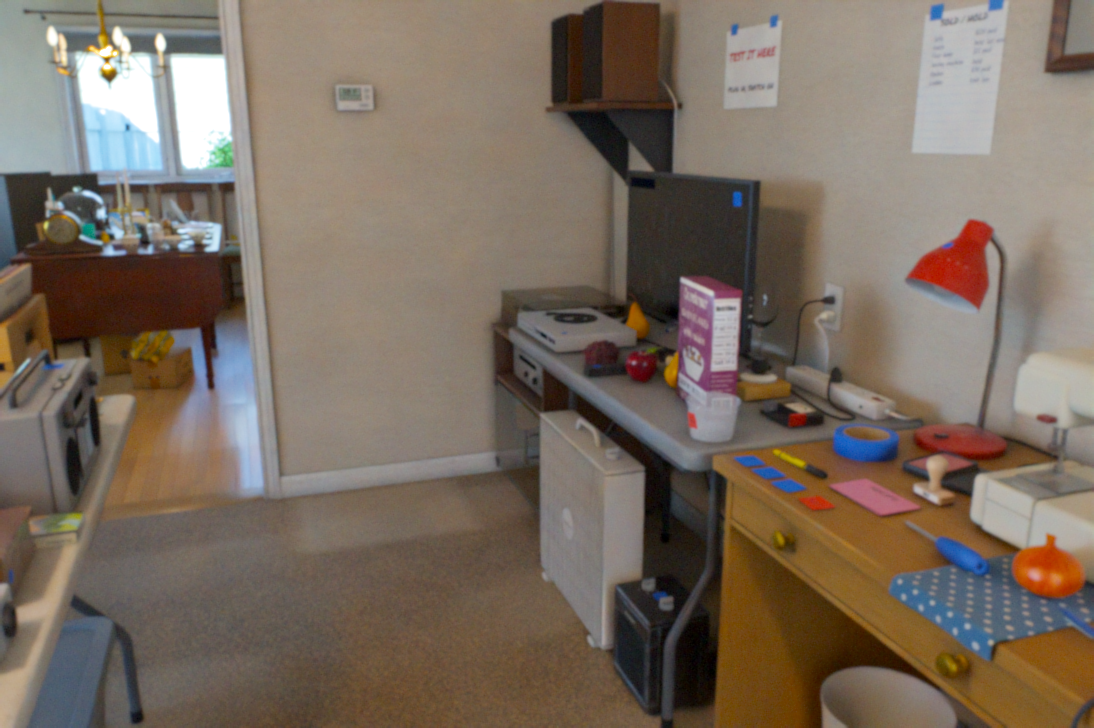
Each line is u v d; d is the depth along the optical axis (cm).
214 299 459.8
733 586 168.3
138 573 277.3
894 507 138.9
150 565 282.4
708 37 268.3
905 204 195.3
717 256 228.8
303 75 301.5
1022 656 100.1
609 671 225.5
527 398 313.4
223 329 626.5
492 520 314.1
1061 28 152.7
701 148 278.2
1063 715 97.7
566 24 301.2
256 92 298.2
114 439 176.2
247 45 293.8
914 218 193.0
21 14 655.9
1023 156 165.0
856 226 211.4
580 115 321.0
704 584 196.0
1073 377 119.1
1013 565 113.1
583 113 321.2
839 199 216.5
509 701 213.8
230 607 257.0
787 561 147.5
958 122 178.9
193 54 693.6
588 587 237.6
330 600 260.6
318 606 257.3
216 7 695.6
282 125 303.3
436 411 346.7
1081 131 153.3
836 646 180.7
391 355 335.4
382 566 281.0
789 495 144.9
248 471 361.1
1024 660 99.4
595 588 231.7
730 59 257.4
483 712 209.8
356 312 327.1
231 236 710.4
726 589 168.1
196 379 498.0
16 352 166.5
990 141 171.7
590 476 228.1
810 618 176.5
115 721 207.2
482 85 321.6
